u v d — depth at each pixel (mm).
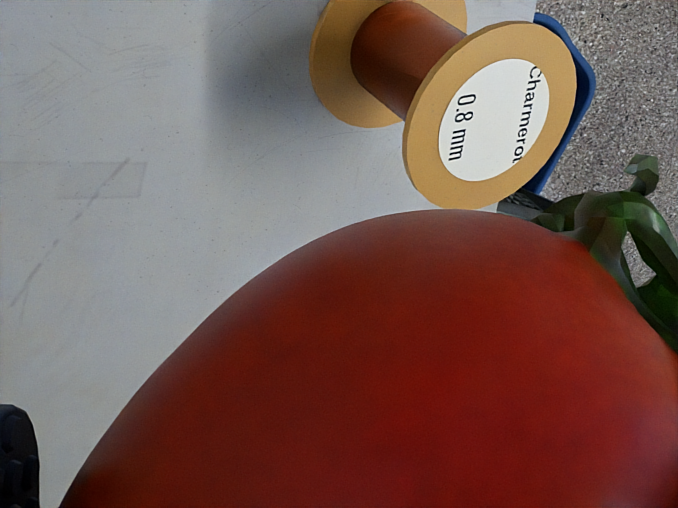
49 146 440
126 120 453
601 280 97
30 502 94
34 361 489
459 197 455
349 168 535
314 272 92
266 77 481
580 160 2083
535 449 77
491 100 436
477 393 79
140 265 494
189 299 520
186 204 491
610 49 1971
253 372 83
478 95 430
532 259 93
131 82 446
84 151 450
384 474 74
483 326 84
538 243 98
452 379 79
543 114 457
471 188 456
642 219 104
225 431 80
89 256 477
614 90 2035
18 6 405
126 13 430
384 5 491
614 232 103
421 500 74
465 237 95
